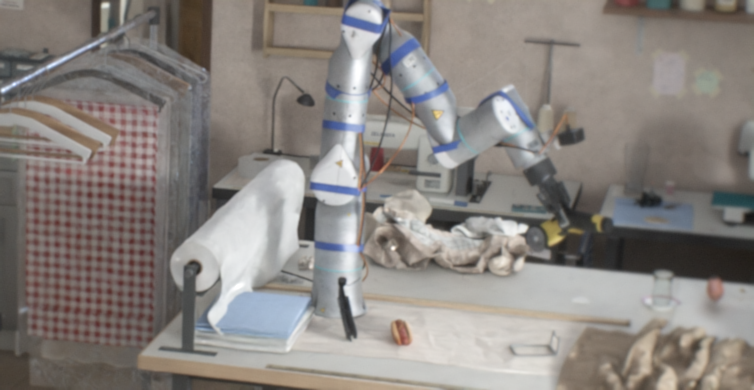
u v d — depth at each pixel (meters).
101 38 5.276
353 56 4.763
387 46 4.815
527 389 4.518
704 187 6.948
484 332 4.905
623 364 4.706
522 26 6.977
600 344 4.834
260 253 5.082
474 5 7.002
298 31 7.185
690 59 6.858
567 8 6.923
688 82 6.878
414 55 4.813
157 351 4.692
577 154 7.034
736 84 6.838
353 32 4.739
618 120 6.969
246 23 7.227
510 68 7.022
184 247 4.679
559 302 5.168
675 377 4.516
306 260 5.394
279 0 7.176
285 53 7.118
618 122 6.971
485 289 5.259
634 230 6.453
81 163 4.663
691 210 6.676
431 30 7.062
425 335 4.868
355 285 4.986
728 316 5.097
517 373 4.622
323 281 4.978
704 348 4.724
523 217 6.536
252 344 4.717
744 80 6.828
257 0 7.197
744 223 6.502
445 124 4.841
